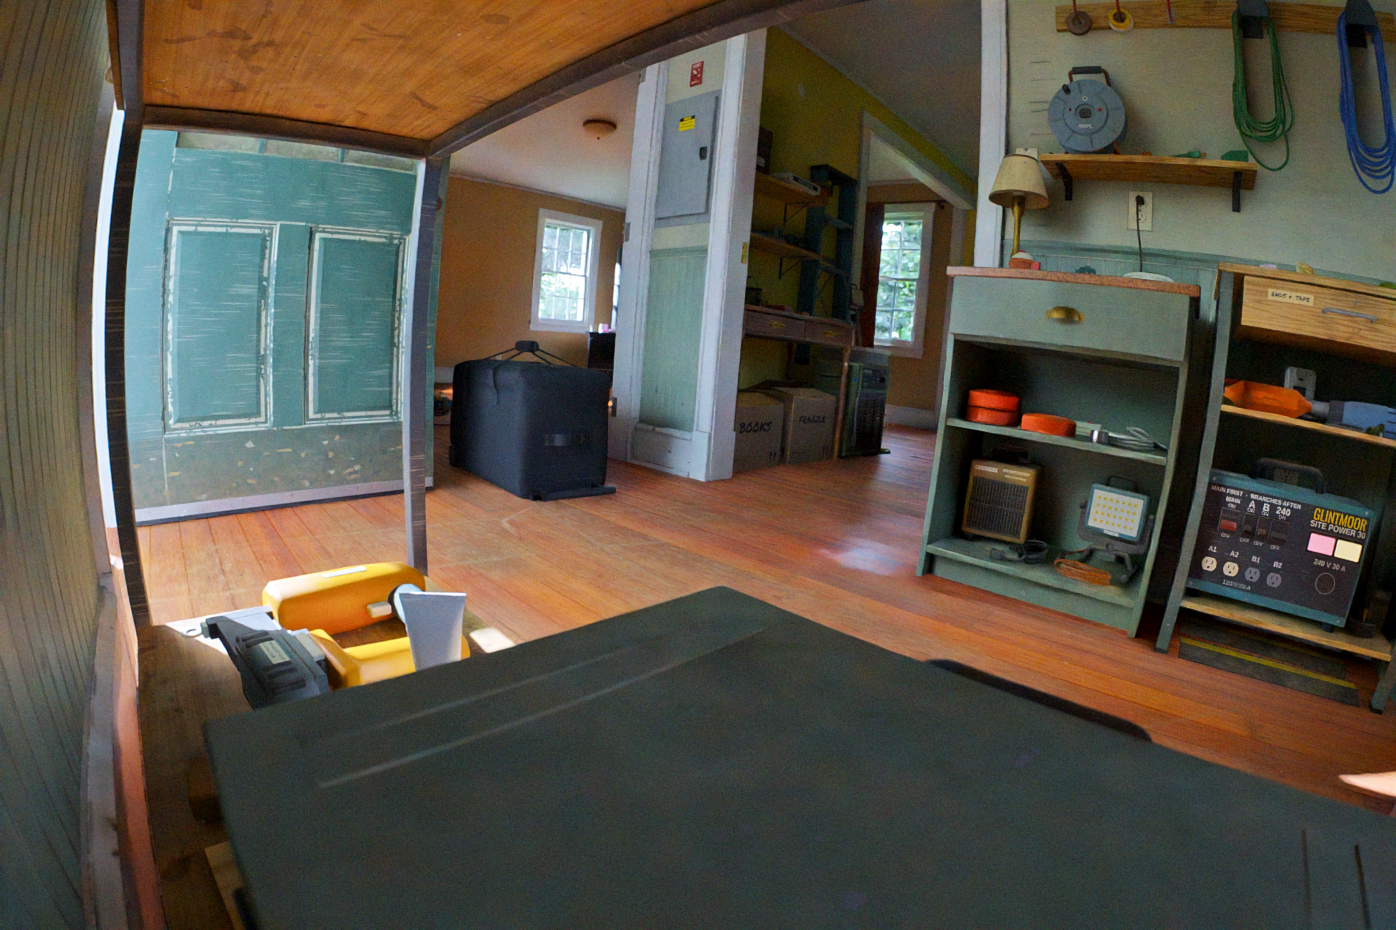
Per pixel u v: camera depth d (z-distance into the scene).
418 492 0.943
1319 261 1.117
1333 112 0.995
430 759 0.195
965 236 5.496
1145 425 1.466
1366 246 1.018
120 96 0.463
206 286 1.367
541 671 0.265
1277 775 0.709
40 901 0.161
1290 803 0.172
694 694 0.262
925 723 0.248
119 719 0.475
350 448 1.810
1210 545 1.125
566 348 8.288
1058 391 1.621
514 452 2.010
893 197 5.928
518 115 0.665
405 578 0.797
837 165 3.666
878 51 3.225
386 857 0.147
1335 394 1.138
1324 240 1.097
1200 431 1.404
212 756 0.166
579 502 2.095
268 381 1.575
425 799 0.175
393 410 1.907
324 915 0.121
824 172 3.395
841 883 0.159
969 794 0.201
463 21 0.469
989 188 1.700
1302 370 1.111
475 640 0.777
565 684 0.259
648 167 2.617
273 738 0.185
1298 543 0.989
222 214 1.345
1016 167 1.460
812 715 0.252
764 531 1.940
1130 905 0.140
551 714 0.235
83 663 0.431
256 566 1.228
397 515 1.745
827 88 3.440
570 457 2.138
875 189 6.046
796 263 3.369
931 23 2.781
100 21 0.372
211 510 1.495
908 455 3.959
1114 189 1.467
